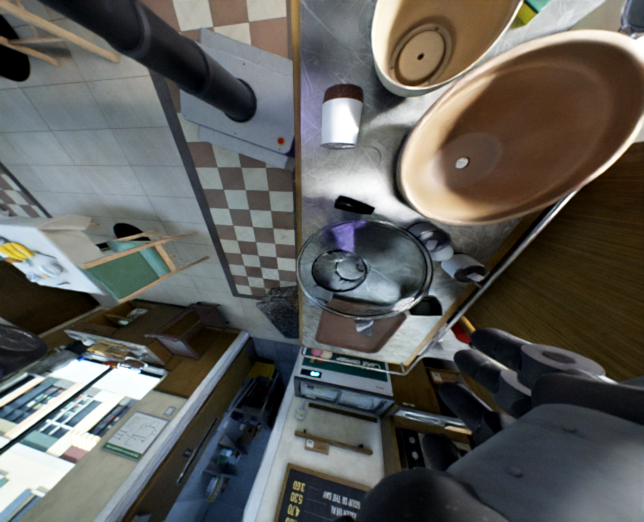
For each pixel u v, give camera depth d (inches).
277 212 60.58
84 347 91.08
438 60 11.33
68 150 61.40
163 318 99.75
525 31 10.44
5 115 57.97
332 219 19.90
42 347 11.68
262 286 86.29
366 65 12.43
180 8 36.53
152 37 18.74
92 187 69.22
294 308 71.98
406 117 13.66
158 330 91.77
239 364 110.43
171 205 67.24
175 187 62.21
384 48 11.05
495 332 4.62
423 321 27.18
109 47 42.48
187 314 103.38
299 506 54.06
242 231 68.32
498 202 13.64
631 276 10.42
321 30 11.87
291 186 54.32
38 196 77.96
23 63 47.63
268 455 64.02
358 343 34.23
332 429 71.44
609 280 11.25
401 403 63.51
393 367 75.93
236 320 111.70
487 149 13.65
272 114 36.16
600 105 9.47
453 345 35.06
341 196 17.09
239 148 44.83
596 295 11.69
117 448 64.90
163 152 55.46
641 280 10.05
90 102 50.69
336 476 60.02
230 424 128.50
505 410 4.39
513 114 11.61
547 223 13.85
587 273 12.31
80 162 63.42
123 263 50.65
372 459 63.90
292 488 57.20
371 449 66.30
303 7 11.43
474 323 21.31
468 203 14.71
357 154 15.72
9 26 43.44
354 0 10.91
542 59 8.79
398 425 61.48
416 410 60.55
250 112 36.20
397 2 9.52
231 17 35.96
